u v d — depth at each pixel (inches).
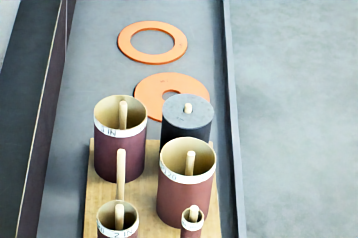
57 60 49.22
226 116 52.24
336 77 113.66
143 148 44.77
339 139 103.12
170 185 41.19
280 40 118.74
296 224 90.26
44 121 43.88
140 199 44.45
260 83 109.79
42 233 42.17
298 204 92.81
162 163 40.91
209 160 43.02
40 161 42.78
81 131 48.99
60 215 43.39
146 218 43.41
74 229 42.79
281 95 108.43
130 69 54.62
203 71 55.74
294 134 102.51
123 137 42.74
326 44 119.84
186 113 44.12
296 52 116.96
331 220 91.59
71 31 57.00
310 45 118.96
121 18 59.26
